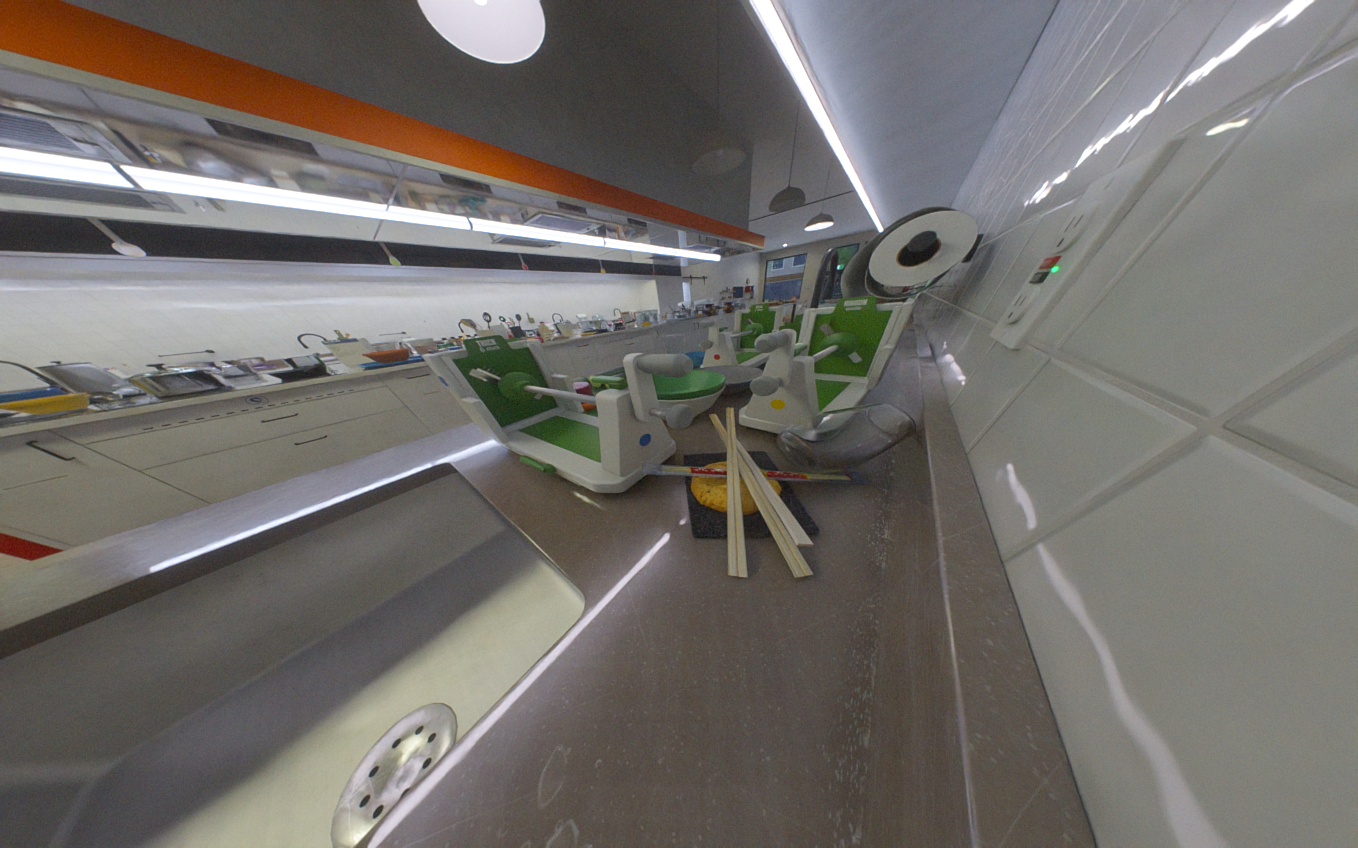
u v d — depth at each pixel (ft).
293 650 1.024
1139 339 0.291
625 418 0.730
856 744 0.347
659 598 0.546
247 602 0.904
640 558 0.639
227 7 3.015
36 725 0.693
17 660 0.653
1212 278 0.245
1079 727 0.207
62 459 2.745
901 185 6.593
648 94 7.060
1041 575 0.290
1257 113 0.267
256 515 0.960
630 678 0.431
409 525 1.197
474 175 4.529
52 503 2.825
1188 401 0.225
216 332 9.065
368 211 5.208
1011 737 0.216
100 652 0.731
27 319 7.034
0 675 0.643
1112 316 0.341
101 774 0.772
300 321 10.277
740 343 2.659
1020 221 0.874
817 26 2.466
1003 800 0.191
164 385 3.344
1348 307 0.164
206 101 2.793
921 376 1.078
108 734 0.776
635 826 0.306
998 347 0.640
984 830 0.181
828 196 18.122
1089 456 0.293
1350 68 0.210
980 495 0.463
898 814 0.248
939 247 1.050
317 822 0.661
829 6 2.304
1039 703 0.232
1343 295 0.168
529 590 1.182
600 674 0.440
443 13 2.965
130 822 0.689
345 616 1.116
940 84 3.348
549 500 0.880
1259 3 0.318
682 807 0.315
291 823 0.664
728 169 6.744
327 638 1.072
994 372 0.606
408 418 4.858
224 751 0.795
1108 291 0.365
